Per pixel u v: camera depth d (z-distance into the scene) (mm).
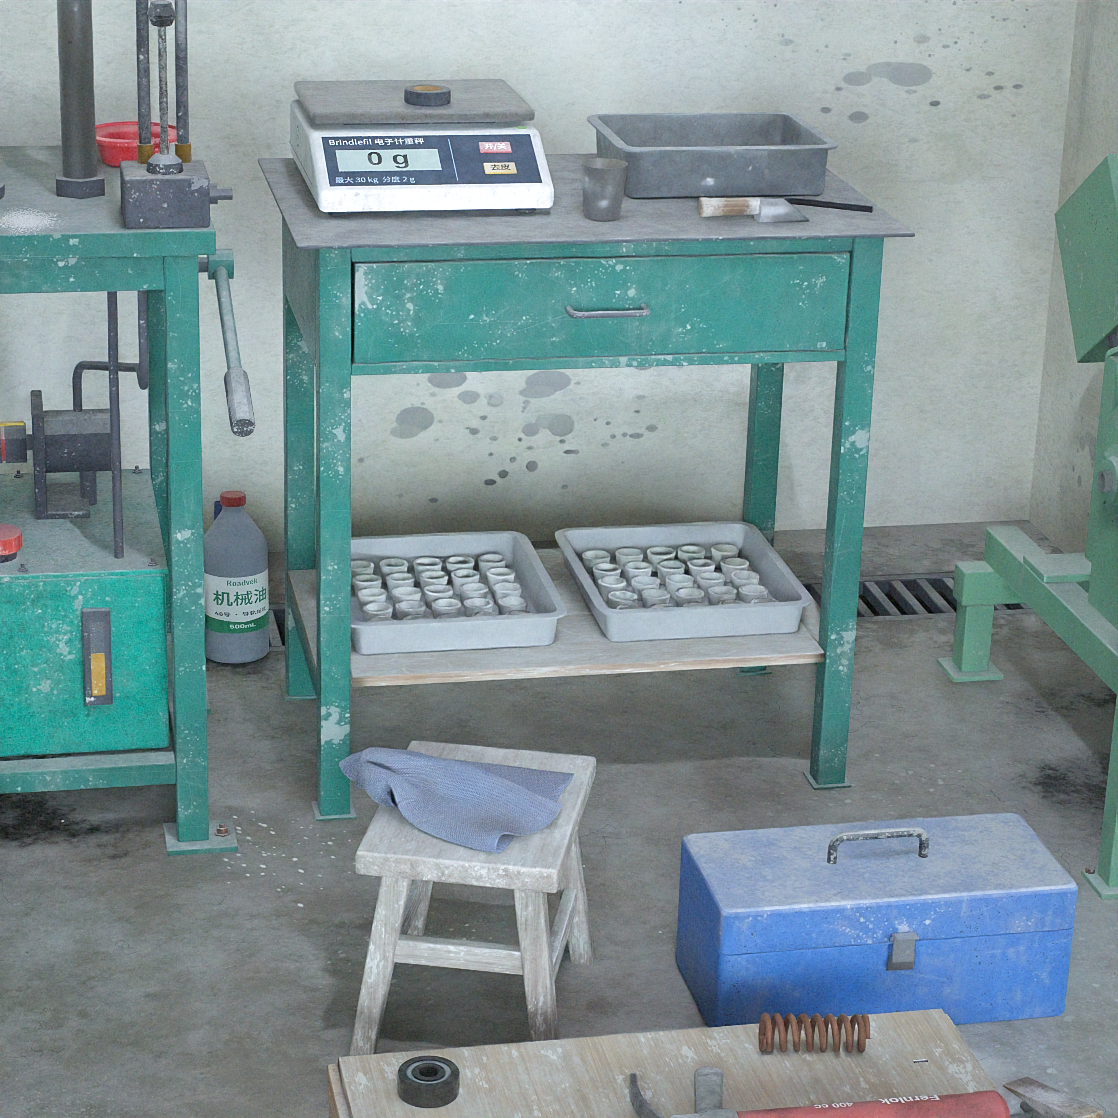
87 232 3114
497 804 2938
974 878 3033
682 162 3480
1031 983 3054
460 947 2904
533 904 2876
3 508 3521
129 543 3410
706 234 3320
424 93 3439
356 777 3027
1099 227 3742
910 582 4418
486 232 3296
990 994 3048
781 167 3510
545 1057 2696
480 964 2908
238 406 3185
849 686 3602
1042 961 3047
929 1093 2652
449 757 3086
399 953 2918
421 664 3497
